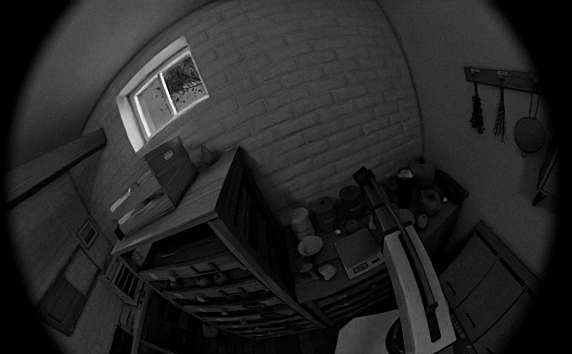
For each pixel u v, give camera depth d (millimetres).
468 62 206
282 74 711
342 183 1020
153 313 1120
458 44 194
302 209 941
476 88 229
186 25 471
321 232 952
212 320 757
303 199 1036
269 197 999
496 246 233
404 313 199
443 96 530
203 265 477
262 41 614
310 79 733
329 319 923
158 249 732
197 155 836
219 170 605
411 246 280
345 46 646
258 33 587
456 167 641
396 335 195
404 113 845
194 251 619
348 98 791
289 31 594
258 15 524
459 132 519
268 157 894
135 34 295
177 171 558
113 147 692
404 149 963
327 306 849
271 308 781
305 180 978
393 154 971
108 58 276
